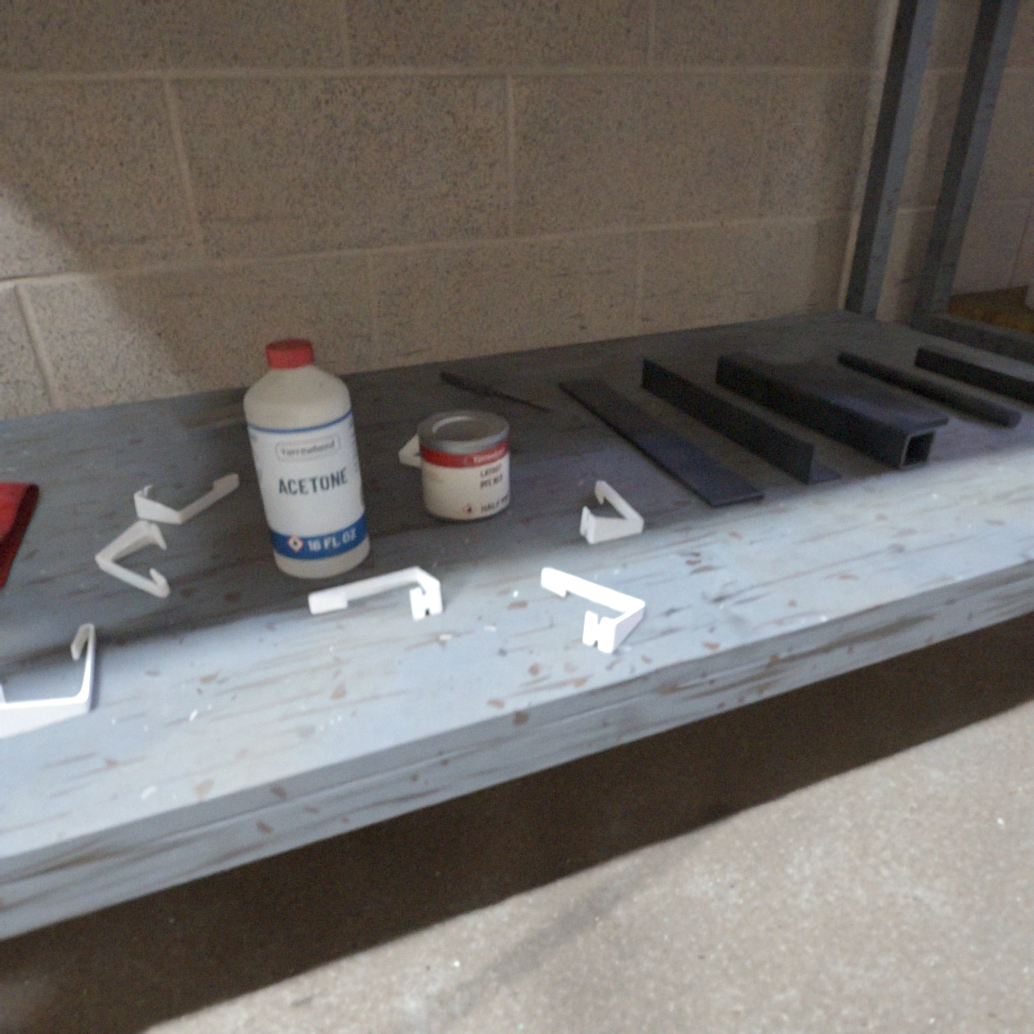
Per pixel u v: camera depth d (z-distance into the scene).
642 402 0.871
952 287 1.379
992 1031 0.473
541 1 0.924
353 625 0.503
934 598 0.532
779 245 1.204
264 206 0.913
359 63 0.883
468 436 0.610
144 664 0.471
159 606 0.528
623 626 0.476
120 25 0.788
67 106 0.802
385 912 0.556
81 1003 0.501
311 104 0.884
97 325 0.904
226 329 0.960
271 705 0.436
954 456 0.721
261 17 0.829
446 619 0.507
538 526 0.617
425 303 1.038
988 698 0.740
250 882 0.580
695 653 0.469
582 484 0.684
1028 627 0.839
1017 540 0.580
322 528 0.531
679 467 0.697
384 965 0.521
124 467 0.741
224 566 0.573
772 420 0.813
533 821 0.625
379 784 0.416
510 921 0.548
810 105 1.116
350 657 0.473
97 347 0.915
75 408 0.936
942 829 0.608
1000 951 0.518
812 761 0.675
